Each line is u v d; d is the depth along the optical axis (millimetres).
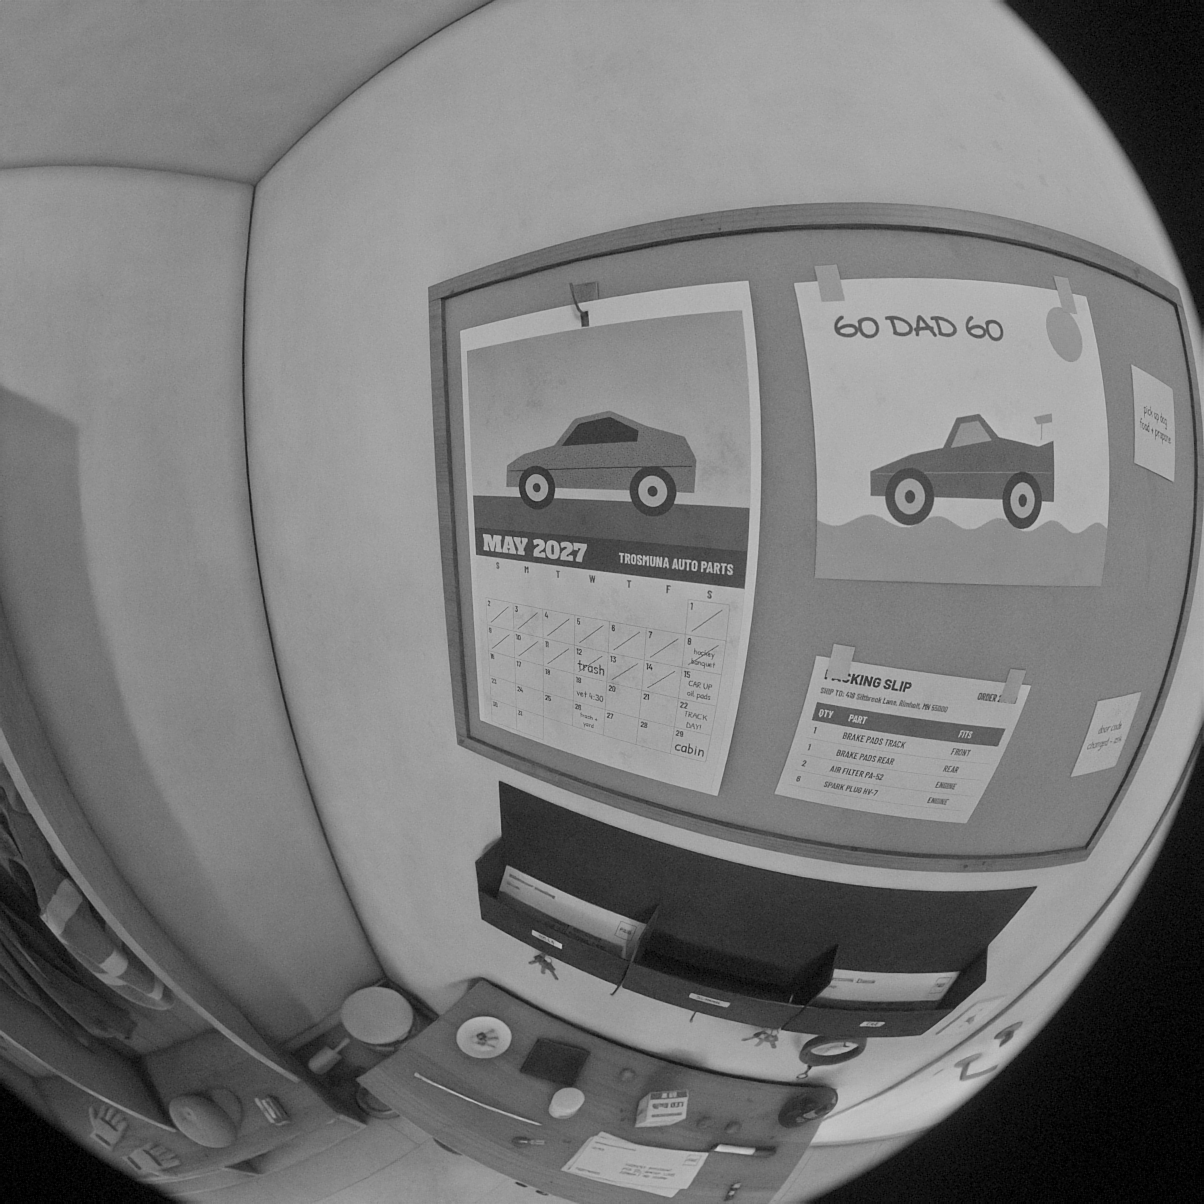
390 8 323
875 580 256
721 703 338
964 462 199
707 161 272
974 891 167
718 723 341
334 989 994
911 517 233
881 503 247
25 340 449
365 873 926
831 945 272
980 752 192
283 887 906
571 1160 207
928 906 203
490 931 649
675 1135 222
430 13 344
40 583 525
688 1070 381
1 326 401
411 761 663
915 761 234
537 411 405
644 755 390
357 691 719
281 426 735
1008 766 170
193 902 698
